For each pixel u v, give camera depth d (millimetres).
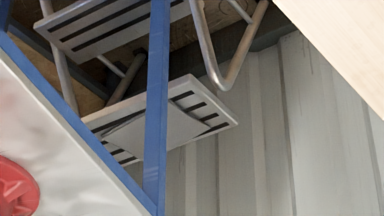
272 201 1695
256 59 1965
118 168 997
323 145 1671
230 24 2026
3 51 783
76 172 946
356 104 1698
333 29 759
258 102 1877
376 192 1548
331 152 1648
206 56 1557
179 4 1639
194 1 1586
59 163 930
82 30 1702
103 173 949
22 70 815
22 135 882
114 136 1619
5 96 822
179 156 1924
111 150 1681
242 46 1714
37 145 898
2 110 843
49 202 1007
